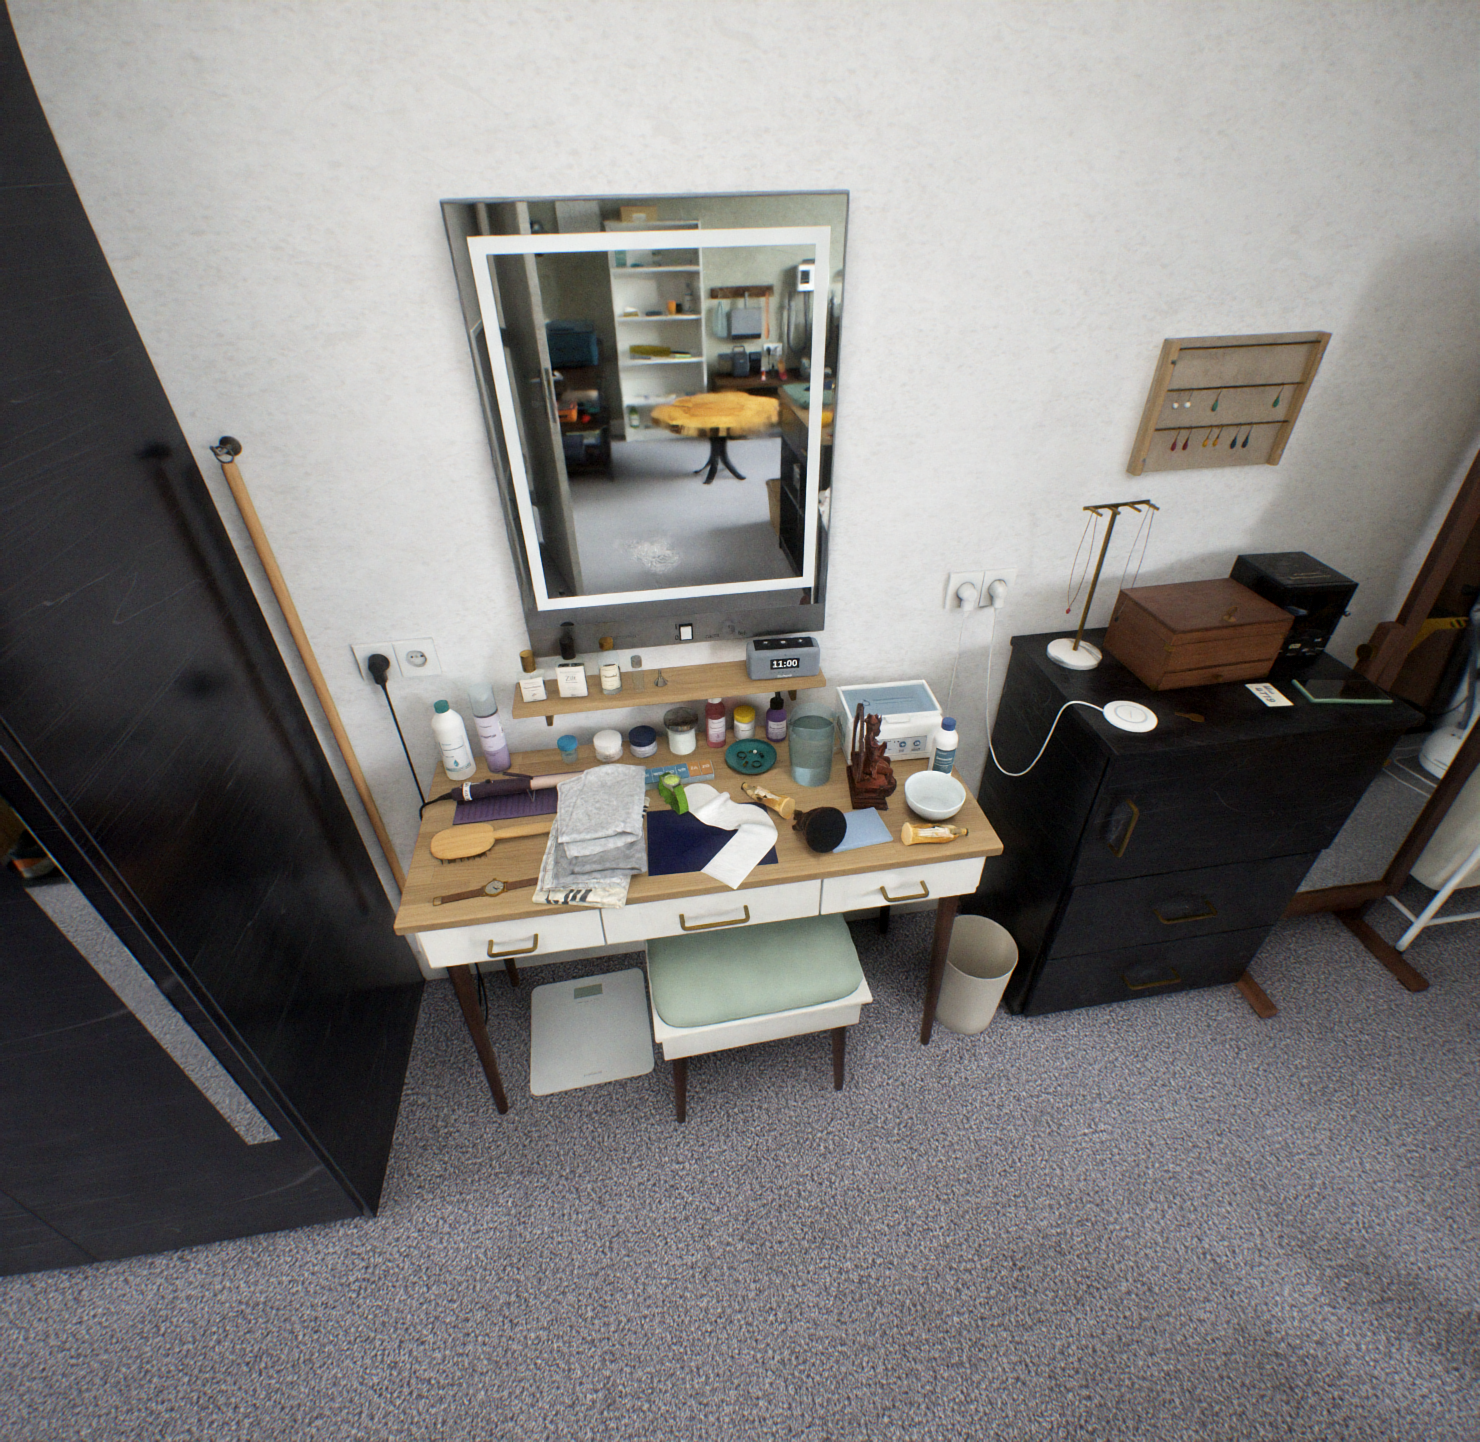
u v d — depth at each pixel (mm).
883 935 2122
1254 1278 1452
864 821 1415
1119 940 1691
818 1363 1358
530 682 1448
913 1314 1414
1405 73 1156
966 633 1649
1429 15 1114
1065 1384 1330
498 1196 1590
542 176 1063
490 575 1398
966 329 1276
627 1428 1292
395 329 1143
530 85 1004
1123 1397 1315
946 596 1576
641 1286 1457
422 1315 1425
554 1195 1590
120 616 982
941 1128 1690
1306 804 1507
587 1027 1880
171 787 1049
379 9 940
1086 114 1124
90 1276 1483
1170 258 1261
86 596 926
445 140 1023
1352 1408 1294
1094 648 1582
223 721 1194
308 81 968
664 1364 1361
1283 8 1085
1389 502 1625
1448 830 1911
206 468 1214
